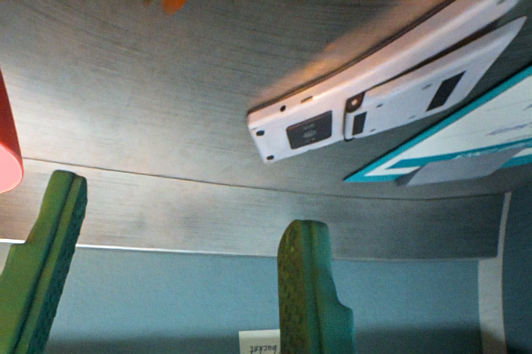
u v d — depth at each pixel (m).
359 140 0.423
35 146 0.399
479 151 0.494
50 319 0.105
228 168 0.464
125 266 0.478
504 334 0.673
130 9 0.251
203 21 0.261
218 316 0.524
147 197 0.471
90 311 0.460
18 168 0.247
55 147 0.401
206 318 0.517
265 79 0.314
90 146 0.400
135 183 0.466
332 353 0.099
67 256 0.116
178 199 0.486
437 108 0.339
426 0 0.290
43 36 0.268
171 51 0.279
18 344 0.090
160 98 0.326
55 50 0.277
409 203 0.625
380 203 0.607
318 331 0.103
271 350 0.551
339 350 0.100
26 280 0.098
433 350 0.662
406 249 0.622
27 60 0.287
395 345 0.637
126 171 0.462
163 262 0.497
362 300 0.617
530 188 0.666
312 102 0.325
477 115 0.418
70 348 0.450
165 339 0.494
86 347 0.457
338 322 0.104
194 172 0.471
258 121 0.346
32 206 0.422
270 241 0.534
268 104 0.341
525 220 0.664
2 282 0.097
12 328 0.091
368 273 0.623
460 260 0.667
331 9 0.272
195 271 0.514
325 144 0.390
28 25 0.263
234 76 0.307
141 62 0.287
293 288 0.115
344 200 0.583
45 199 0.113
